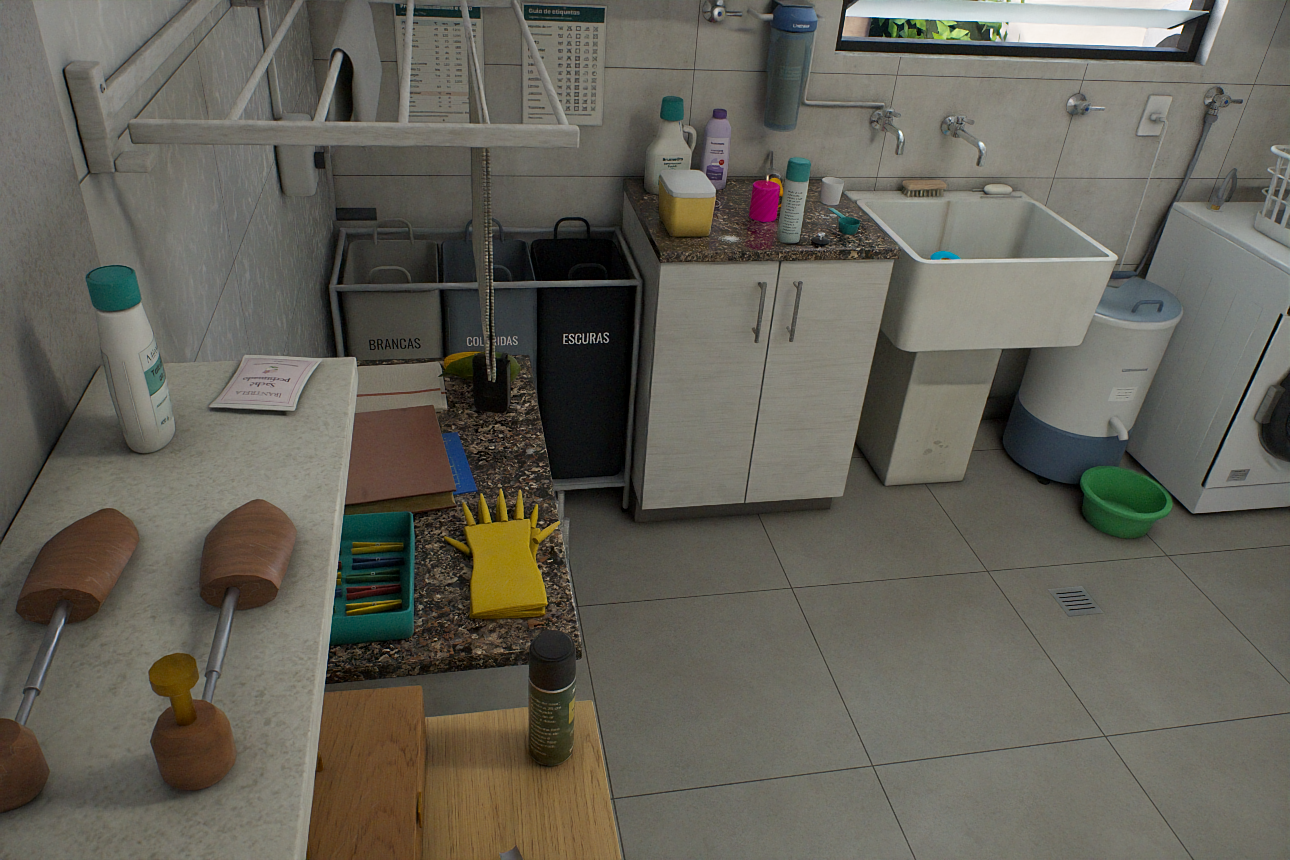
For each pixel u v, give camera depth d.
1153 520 2.971
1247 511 3.181
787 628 2.575
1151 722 2.389
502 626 1.317
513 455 1.657
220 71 1.403
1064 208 3.145
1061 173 3.073
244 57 1.583
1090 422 3.077
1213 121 3.033
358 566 1.383
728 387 2.622
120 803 0.500
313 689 0.571
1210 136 3.105
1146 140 3.068
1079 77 2.907
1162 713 2.416
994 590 2.762
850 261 2.484
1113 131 3.028
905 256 2.580
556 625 1.326
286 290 1.877
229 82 1.460
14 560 0.644
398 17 2.451
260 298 1.615
